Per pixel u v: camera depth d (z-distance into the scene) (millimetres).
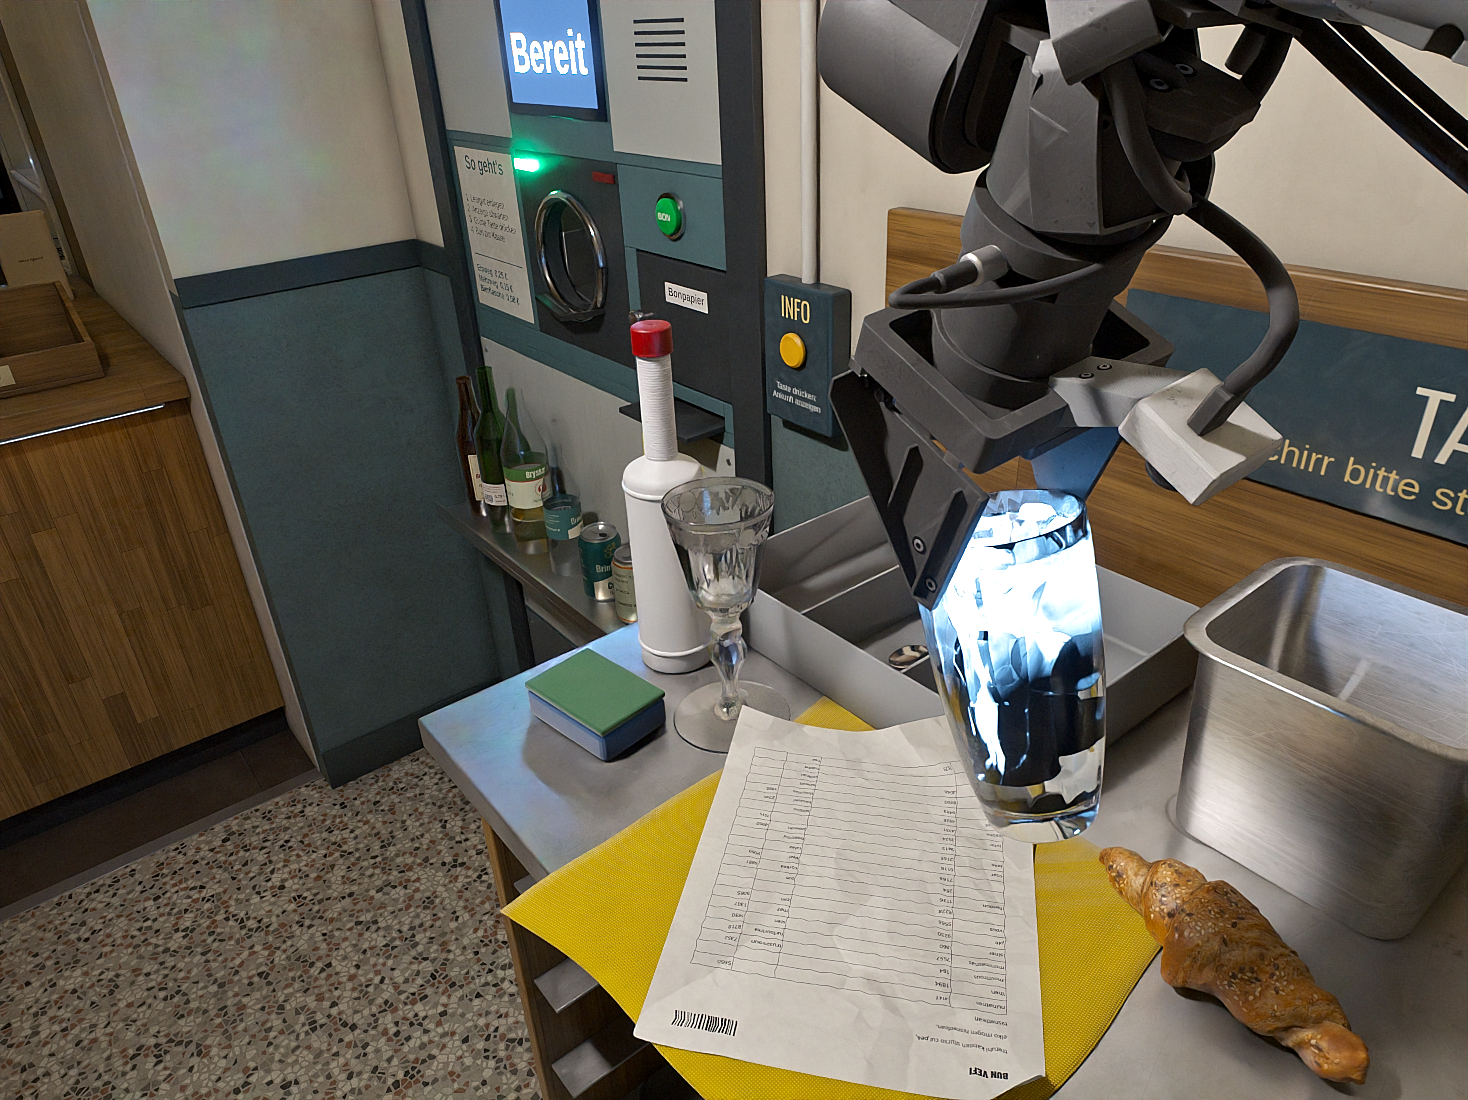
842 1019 539
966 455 346
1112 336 388
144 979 1772
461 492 2141
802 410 1105
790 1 960
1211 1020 532
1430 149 278
